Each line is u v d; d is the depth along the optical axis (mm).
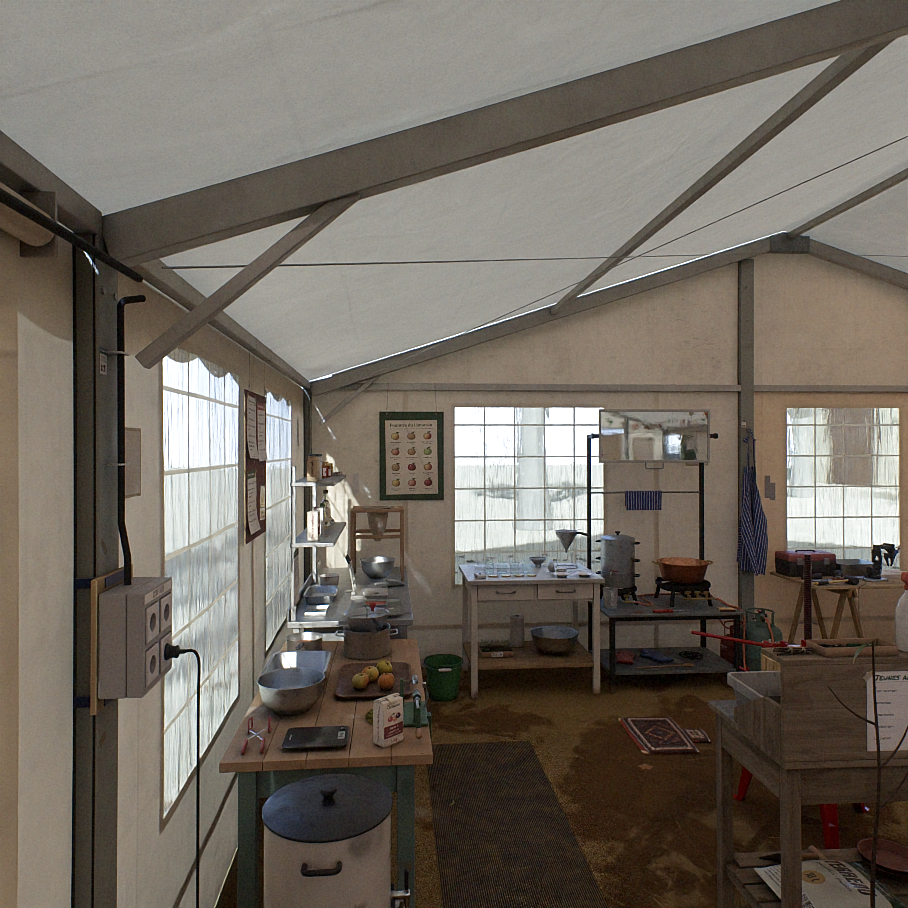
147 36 1044
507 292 4219
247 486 3228
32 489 1328
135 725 1891
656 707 4756
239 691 3166
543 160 2126
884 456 5947
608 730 4370
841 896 2309
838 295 5917
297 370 4769
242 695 3237
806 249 5789
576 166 2286
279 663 3124
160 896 2090
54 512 1413
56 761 1426
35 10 934
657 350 5790
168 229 1540
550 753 4044
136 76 1130
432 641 5641
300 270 2437
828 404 5905
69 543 1478
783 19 1658
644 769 3847
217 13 1039
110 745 1567
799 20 1661
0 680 1195
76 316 1499
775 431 5872
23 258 1299
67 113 1175
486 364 5673
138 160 1397
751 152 2552
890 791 2238
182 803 2305
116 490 1597
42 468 1365
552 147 2047
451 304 3999
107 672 1463
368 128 1583
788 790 2203
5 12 924
